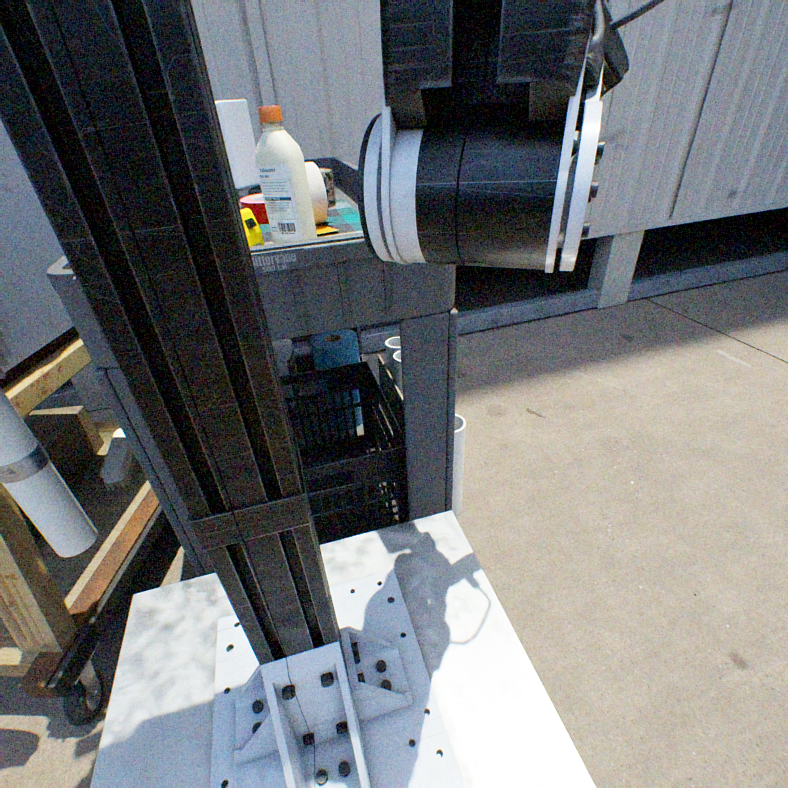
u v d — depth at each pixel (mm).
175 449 211
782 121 2061
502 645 496
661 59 1730
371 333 2017
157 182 152
